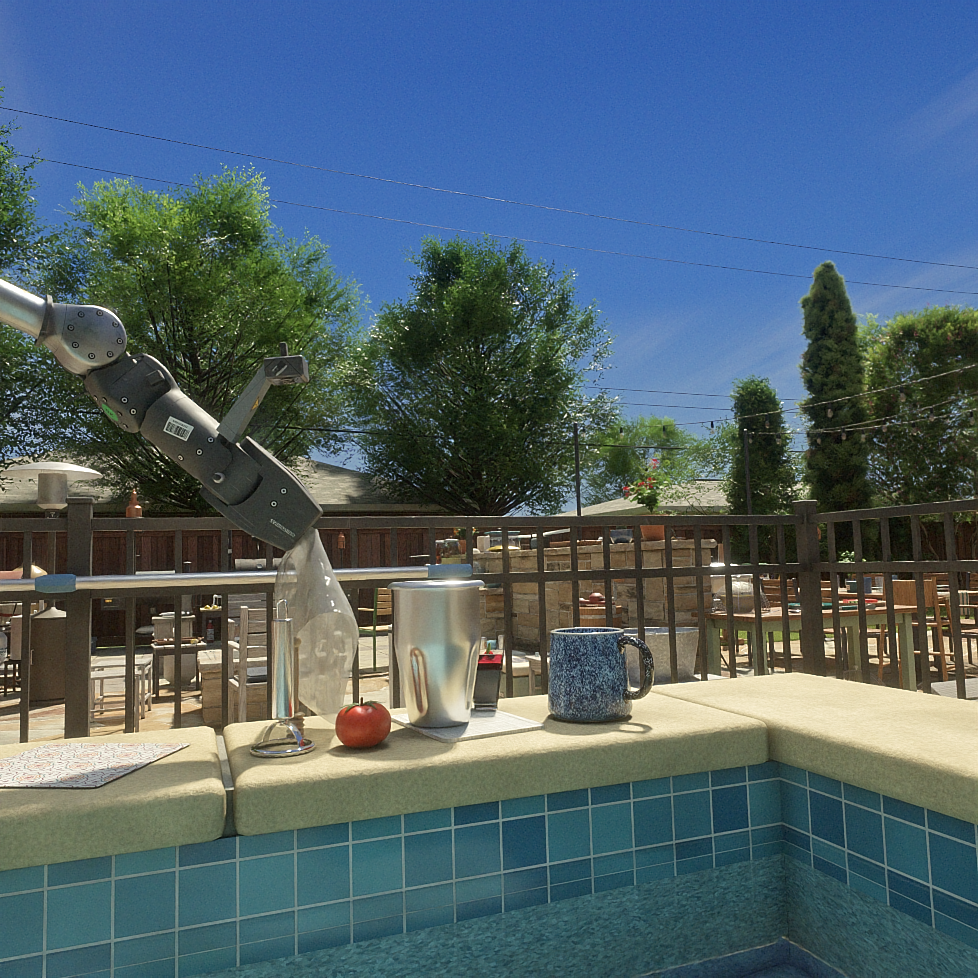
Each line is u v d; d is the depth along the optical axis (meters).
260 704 5.762
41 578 1.837
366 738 0.795
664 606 4.707
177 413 0.876
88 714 1.895
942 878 0.713
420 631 0.874
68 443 16.916
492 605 6.866
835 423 16.322
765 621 4.086
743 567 2.604
